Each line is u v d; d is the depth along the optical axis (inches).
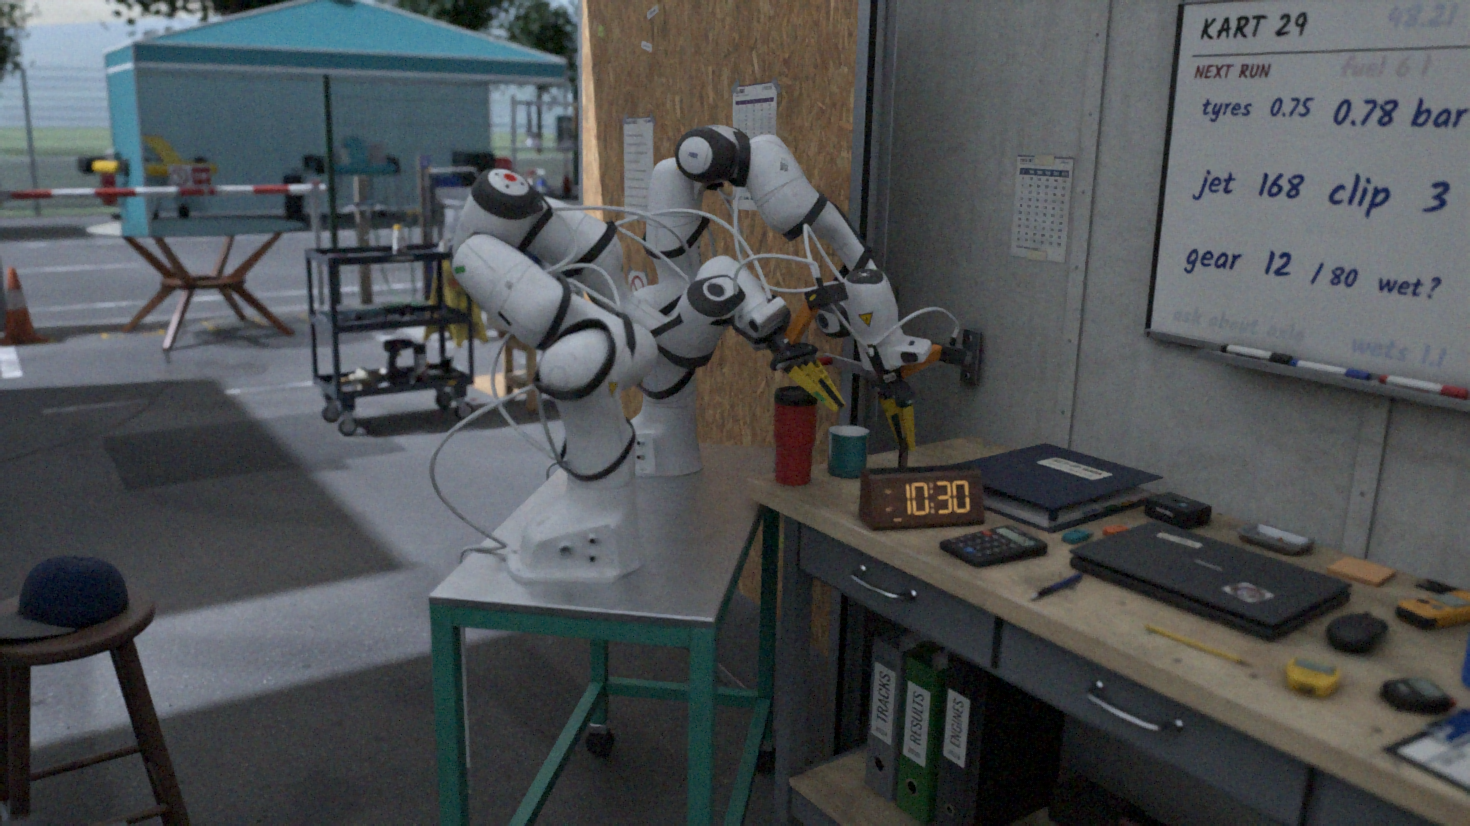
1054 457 85.34
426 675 123.86
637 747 110.65
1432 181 65.89
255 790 101.49
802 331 78.56
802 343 80.01
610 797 102.23
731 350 114.40
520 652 129.91
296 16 619.22
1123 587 65.61
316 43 604.19
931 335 103.94
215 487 184.43
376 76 730.23
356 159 657.23
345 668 124.86
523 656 128.95
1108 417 88.69
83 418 224.00
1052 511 74.36
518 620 66.84
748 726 115.08
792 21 98.66
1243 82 74.95
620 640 66.15
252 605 140.24
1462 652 57.84
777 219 83.92
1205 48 76.92
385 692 119.88
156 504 175.58
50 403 234.95
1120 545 68.73
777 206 83.41
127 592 82.26
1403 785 46.46
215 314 345.18
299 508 175.63
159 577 147.83
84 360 276.82
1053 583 66.00
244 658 126.40
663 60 121.79
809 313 77.35
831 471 85.47
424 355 221.95
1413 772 46.60
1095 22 84.91
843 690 103.30
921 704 81.59
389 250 227.55
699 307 76.64
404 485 188.05
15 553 154.28
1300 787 52.74
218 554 156.25
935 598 72.24
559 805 100.79
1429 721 50.80
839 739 104.26
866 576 77.72
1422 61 65.50
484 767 106.43
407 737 111.22
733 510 83.44
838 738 104.18
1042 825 83.19
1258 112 74.35
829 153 95.60
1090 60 85.70
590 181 143.43
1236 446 79.81
